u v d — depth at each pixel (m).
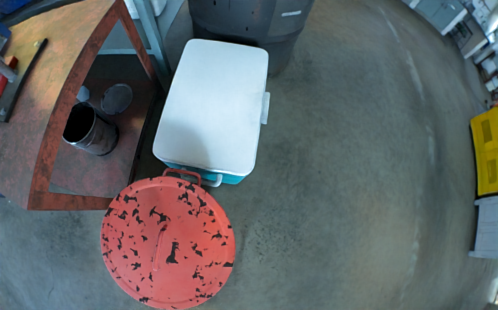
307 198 0.897
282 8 0.548
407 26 1.218
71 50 0.355
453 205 0.849
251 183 0.914
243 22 0.632
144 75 1.029
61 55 0.354
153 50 0.814
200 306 0.804
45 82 0.340
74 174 0.803
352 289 0.795
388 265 0.808
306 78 1.021
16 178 0.298
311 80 1.019
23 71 0.335
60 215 0.884
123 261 0.453
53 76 0.342
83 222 0.879
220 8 0.597
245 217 0.885
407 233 0.839
